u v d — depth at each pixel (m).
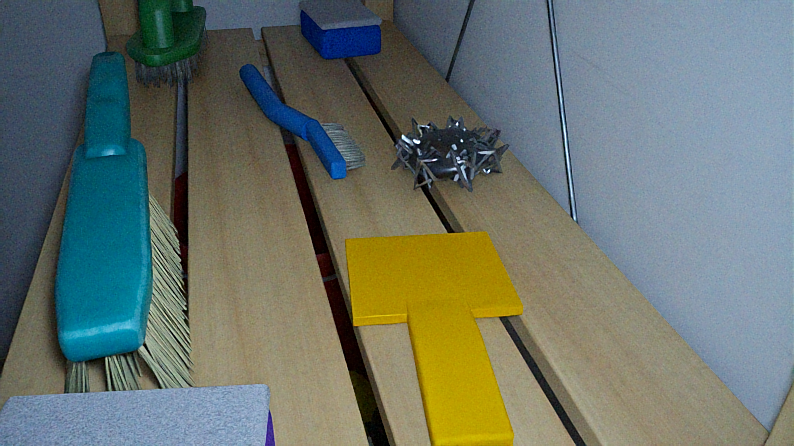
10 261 0.898
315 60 0.664
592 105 0.396
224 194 0.436
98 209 0.299
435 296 0.339
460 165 0.427
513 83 0.500
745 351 0.297
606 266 0.373
